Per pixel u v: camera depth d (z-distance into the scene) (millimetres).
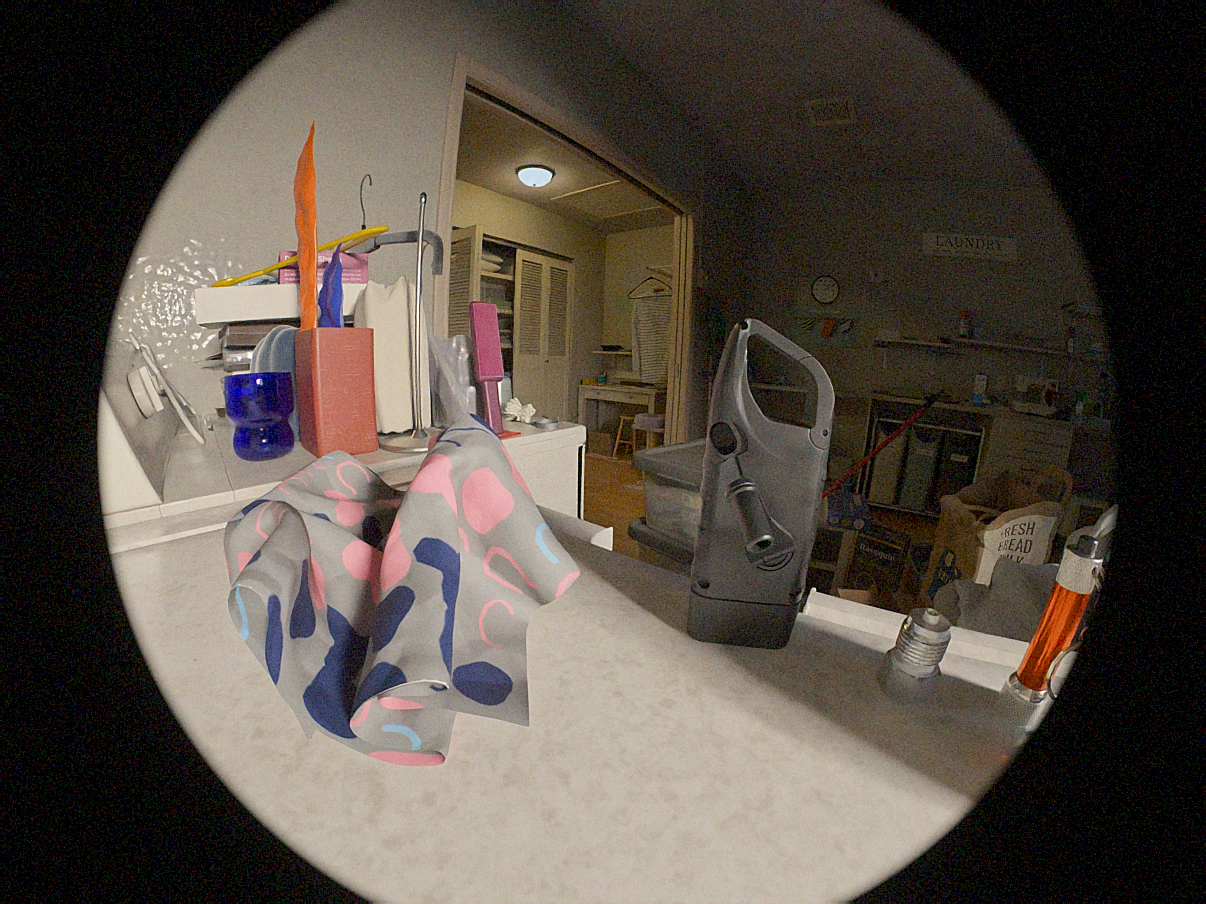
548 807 94
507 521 170
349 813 79
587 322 4375
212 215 662
